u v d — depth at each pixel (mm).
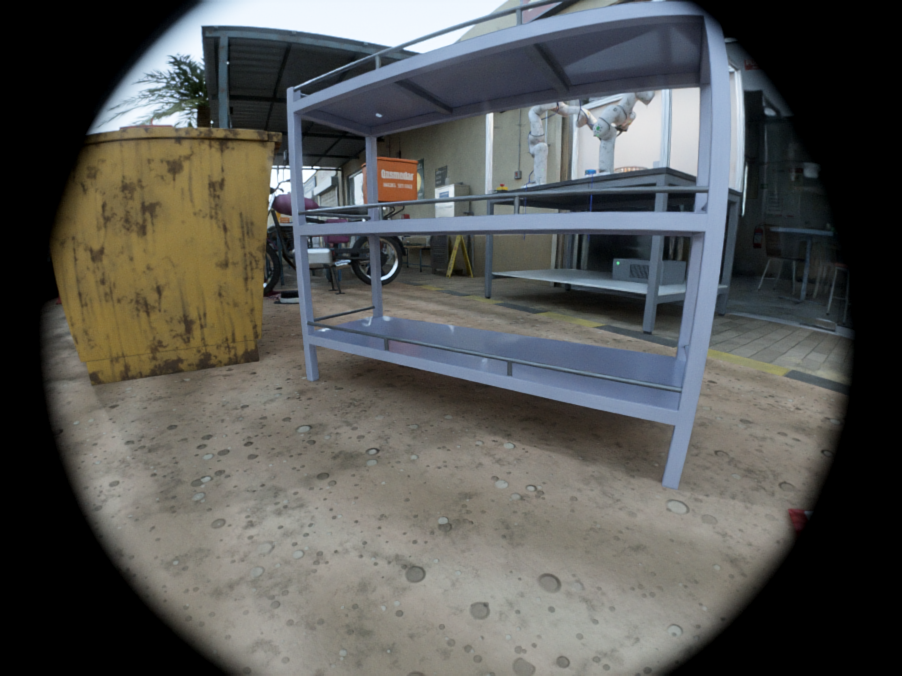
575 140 3436
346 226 1051
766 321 2327
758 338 1878
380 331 1305
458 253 5414
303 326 1263
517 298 3265
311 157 9515
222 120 3309
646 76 862
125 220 1164
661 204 1794
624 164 3066
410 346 1115
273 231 4694
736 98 2166
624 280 2555
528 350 1073
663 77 840
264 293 3306
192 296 1340
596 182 2122
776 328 2118
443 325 1399
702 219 589
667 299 1989
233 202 1348
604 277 2812
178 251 1282
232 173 1322
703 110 811
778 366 1409
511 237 4703
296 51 3899
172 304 1307
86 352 1168
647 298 1940
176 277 1297
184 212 1265
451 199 850
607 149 2085
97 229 1116
